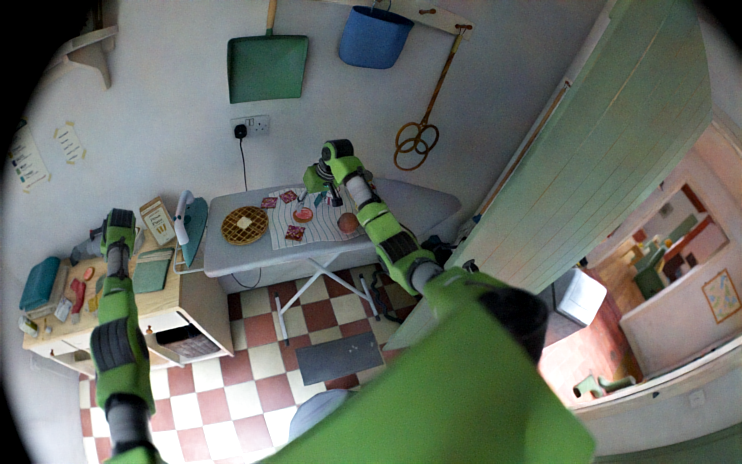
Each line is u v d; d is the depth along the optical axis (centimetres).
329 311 158.0
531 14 53.6
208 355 111.1
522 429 13.0
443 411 12.7
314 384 129.8
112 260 23.5
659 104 28.3
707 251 318.1
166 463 13.3
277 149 80.8
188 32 27.4
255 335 133.3
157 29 19.9
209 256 62.4
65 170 24.7
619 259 382.5
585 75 25.4
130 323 20.2
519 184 49.3
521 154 124.6
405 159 113.8
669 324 186.8
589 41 62.6
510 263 87.2
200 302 87.7
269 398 116.6
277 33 43.1
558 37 64.3
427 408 12.5
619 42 17.5
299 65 52.9
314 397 104.2
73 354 48.3
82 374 61.9
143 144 45.6
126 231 27.7
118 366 16.6
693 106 25.5
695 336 149.5
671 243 314.3
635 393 88.1
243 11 31.6
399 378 13.1
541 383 15.4
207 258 61.9
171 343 82.9
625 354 228.6
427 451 11.1
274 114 67.8
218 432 94.5
